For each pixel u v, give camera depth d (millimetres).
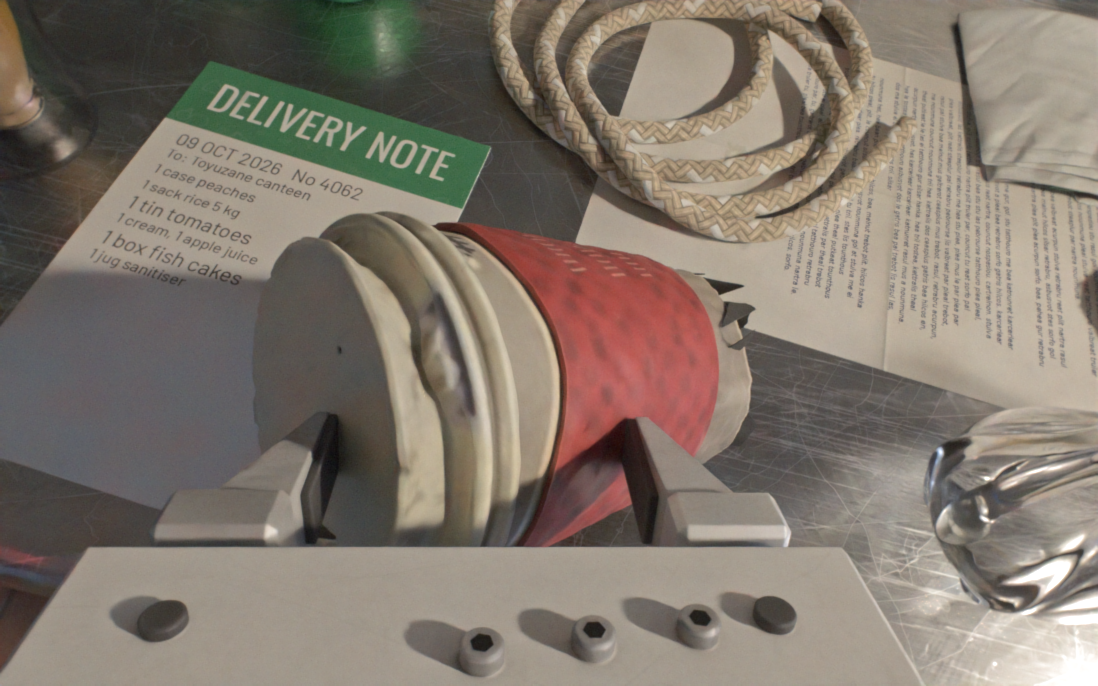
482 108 381
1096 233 389
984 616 285
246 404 290
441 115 375
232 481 136
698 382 195
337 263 151
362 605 104
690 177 364
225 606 103
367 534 162
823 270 356
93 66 364
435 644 99
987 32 447
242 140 351
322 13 400
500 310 155
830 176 386
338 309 160
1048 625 287
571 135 355
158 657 95
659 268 209
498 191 356
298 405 177
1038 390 337
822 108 410
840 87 386
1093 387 342
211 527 120
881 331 343
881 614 110
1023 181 393
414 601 106
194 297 309
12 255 310
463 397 143
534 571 112
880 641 105
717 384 203
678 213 343
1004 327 352
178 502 125
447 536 154
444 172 356
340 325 160
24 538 258
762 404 318
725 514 131
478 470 144
